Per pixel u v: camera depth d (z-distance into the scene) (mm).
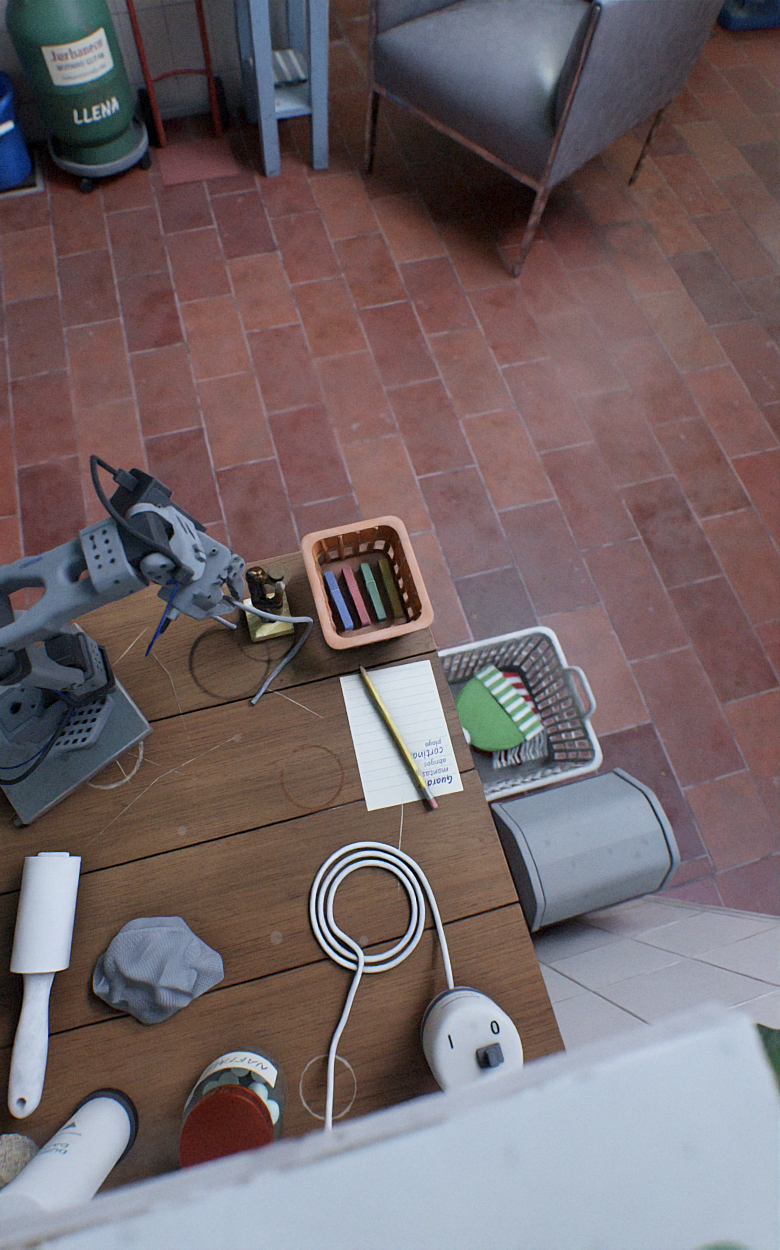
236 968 603
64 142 2002
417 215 2044
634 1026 696
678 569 1594
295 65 1982
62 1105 560
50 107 1836
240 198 2067
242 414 1752
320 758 676
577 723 1453
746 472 1701
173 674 707
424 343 1849
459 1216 178
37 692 608
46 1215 188
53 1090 564
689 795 1395
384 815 655
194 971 584
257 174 2110
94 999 592
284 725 688
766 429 1753
